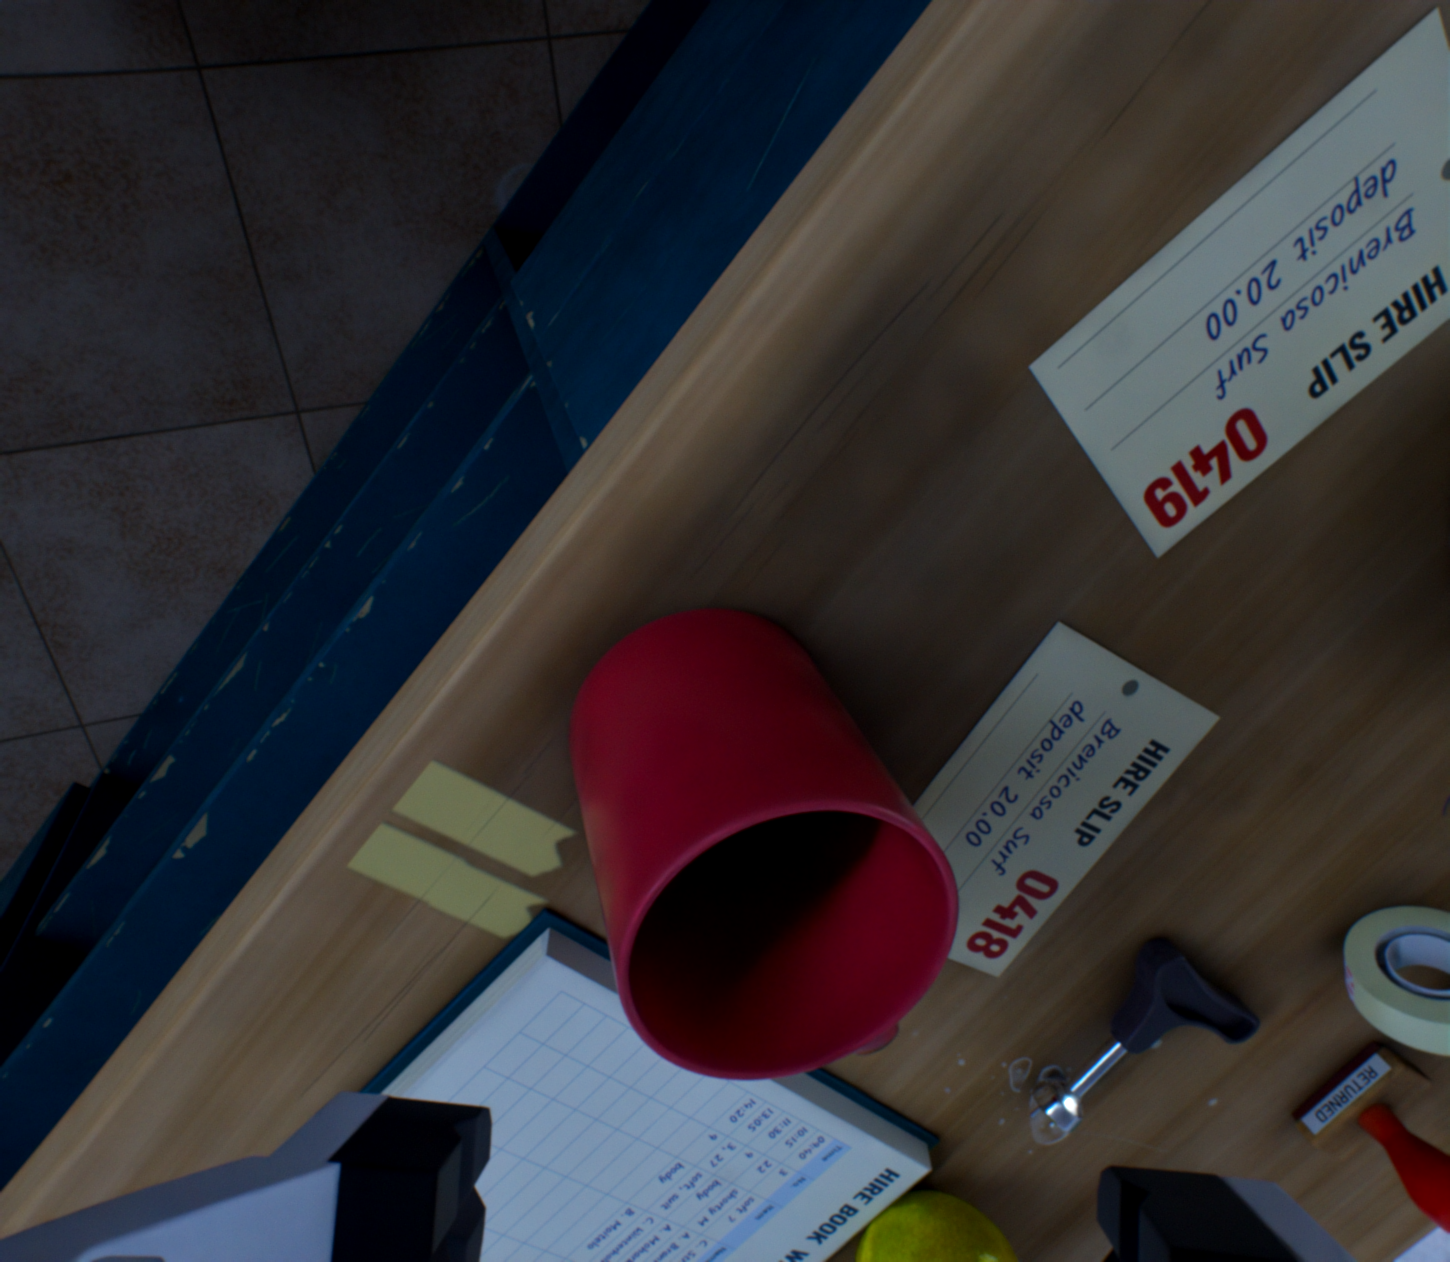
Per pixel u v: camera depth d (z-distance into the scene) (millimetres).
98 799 1105
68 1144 338
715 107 419
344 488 1068
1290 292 302
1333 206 293
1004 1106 440
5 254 1004
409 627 605
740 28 464
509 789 313
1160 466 317
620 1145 374
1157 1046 446
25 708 1199
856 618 316
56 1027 667
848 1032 255
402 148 1043
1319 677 373
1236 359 307
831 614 313
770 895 300
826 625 314
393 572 588
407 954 330
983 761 353
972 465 302
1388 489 343
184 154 1002
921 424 292
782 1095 383
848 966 269
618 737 263
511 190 1083
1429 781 412
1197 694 363
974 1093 431
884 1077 413
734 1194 401
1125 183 276
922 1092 423
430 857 316
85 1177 338
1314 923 435
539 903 334
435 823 311
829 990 267
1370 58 277
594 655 300
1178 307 295
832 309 272
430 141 1046
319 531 1081
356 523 834
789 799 216
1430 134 290
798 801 216
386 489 828
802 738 239
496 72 1034
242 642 1114
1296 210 291
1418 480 344
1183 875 403
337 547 839
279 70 991
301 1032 334
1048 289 284
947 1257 402
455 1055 336
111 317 1047
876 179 260
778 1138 393
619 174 510
